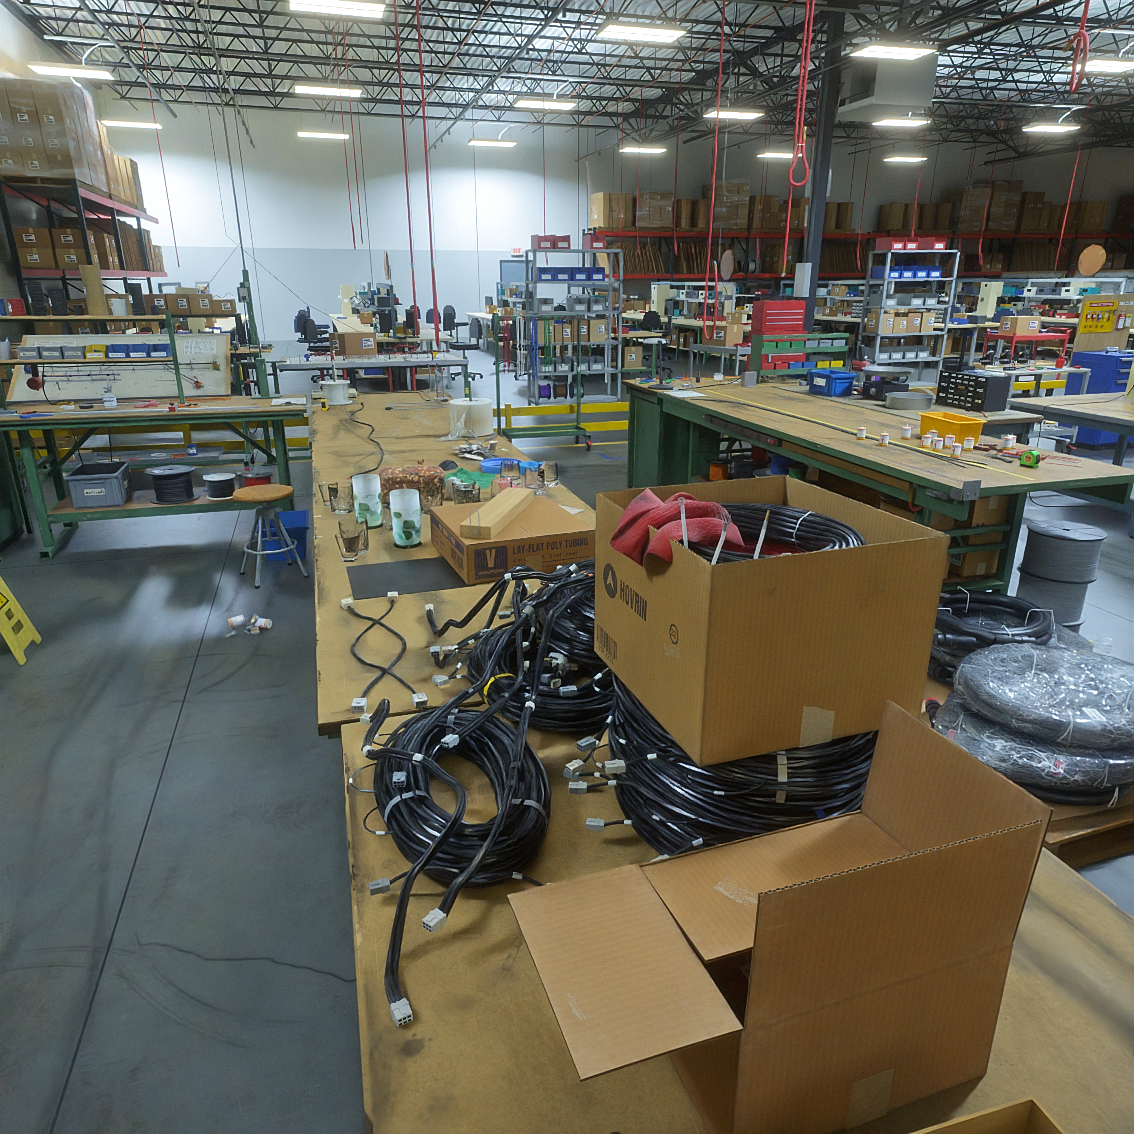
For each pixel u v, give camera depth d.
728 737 0.984
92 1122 1.724
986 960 0.785
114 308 5.078
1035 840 0.743
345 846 2.528
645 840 1.161
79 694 3.461
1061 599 3.598
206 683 3.547
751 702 0.978
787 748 1.023
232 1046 1.883
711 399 5.504
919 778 0.896
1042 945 1.010
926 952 0.748
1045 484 3.278
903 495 3.552
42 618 4.231
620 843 1.185
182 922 2.240
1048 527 3.652
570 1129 0.793
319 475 3.419
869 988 0.738
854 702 1.035
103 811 2.705
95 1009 1.982
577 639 1.542
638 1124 0.797
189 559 5.108
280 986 2.036
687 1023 0.700
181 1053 1.868
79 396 6.535
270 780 2.861
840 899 0.681
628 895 0.844
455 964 0.979
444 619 1.973
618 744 1.219
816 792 1.007
